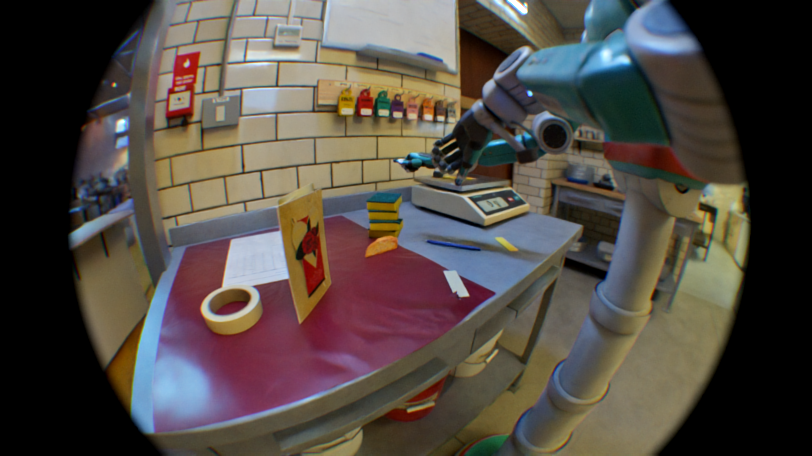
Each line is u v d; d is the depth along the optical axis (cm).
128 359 65.6
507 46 169.3
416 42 88.6
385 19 76.9
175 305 29.1
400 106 90.0
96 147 434.1
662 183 17.5
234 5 41.8
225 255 50.4
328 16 63.4
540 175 208.5
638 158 19.6
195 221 57.1
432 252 57.1
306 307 33.6
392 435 66.3
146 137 30.7
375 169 94.9
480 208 73.7
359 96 77.3
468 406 78.3
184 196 53.2
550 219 83.4
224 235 62.1
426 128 105.5
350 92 74.9
